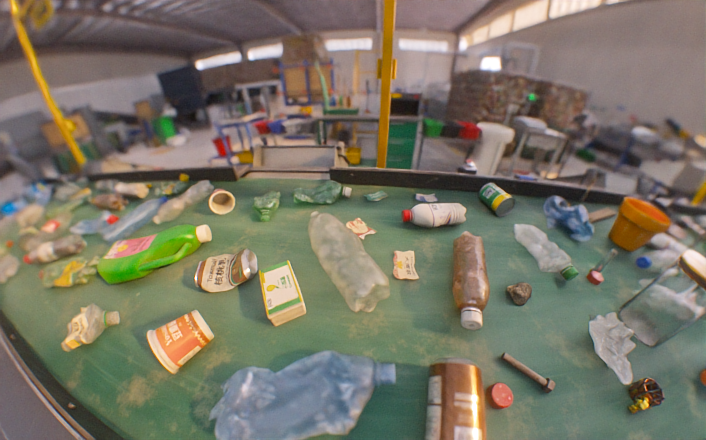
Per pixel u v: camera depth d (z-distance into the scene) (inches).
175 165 138.71
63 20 234.95
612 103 192.58
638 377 6.38
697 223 17.02
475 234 18.53
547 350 9.25
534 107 123.68
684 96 97.45
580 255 15.31
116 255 12.40
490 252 16.44
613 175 27.55
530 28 334.18
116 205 24.25
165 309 11.71
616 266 13.63
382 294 13.48
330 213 21.75
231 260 15.00
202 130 274.86
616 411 5.58
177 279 13.98
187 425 6.64
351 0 520.17
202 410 7.33
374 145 160.26
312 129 95.60
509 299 12.50
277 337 10.93
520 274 14.22
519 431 6.37
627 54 152.91
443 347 10.32
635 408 5.05
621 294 11.21
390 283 14.23
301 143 169.33
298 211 22.13
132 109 317.89
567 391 7.21
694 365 5.16
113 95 272.31
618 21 149.58
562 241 17.11
